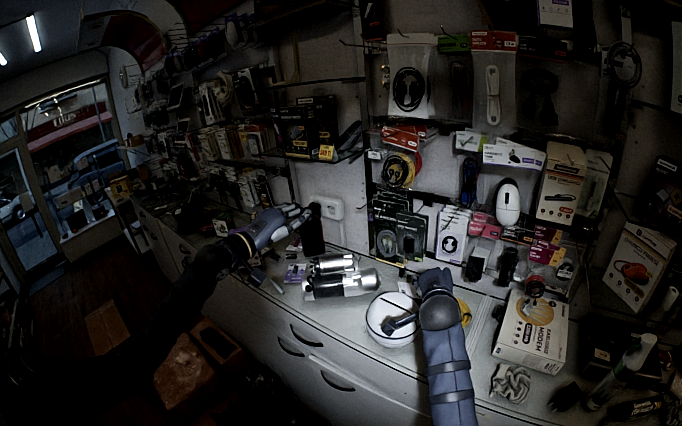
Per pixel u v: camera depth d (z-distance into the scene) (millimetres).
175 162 1898
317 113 937
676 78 236
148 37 1497
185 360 1315
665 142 347
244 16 871
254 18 909
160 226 1723
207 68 1316
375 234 949
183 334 1517
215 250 470
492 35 425
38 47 1508
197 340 1529
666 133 337
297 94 1022
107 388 261
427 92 600
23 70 1758
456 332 385
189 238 1398
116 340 1367
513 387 517
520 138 601
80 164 2970
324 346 848
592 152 465
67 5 1201
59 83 2385
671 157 345
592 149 477
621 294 462
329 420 1336
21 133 2117
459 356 360
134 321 2060
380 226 919
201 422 1175
